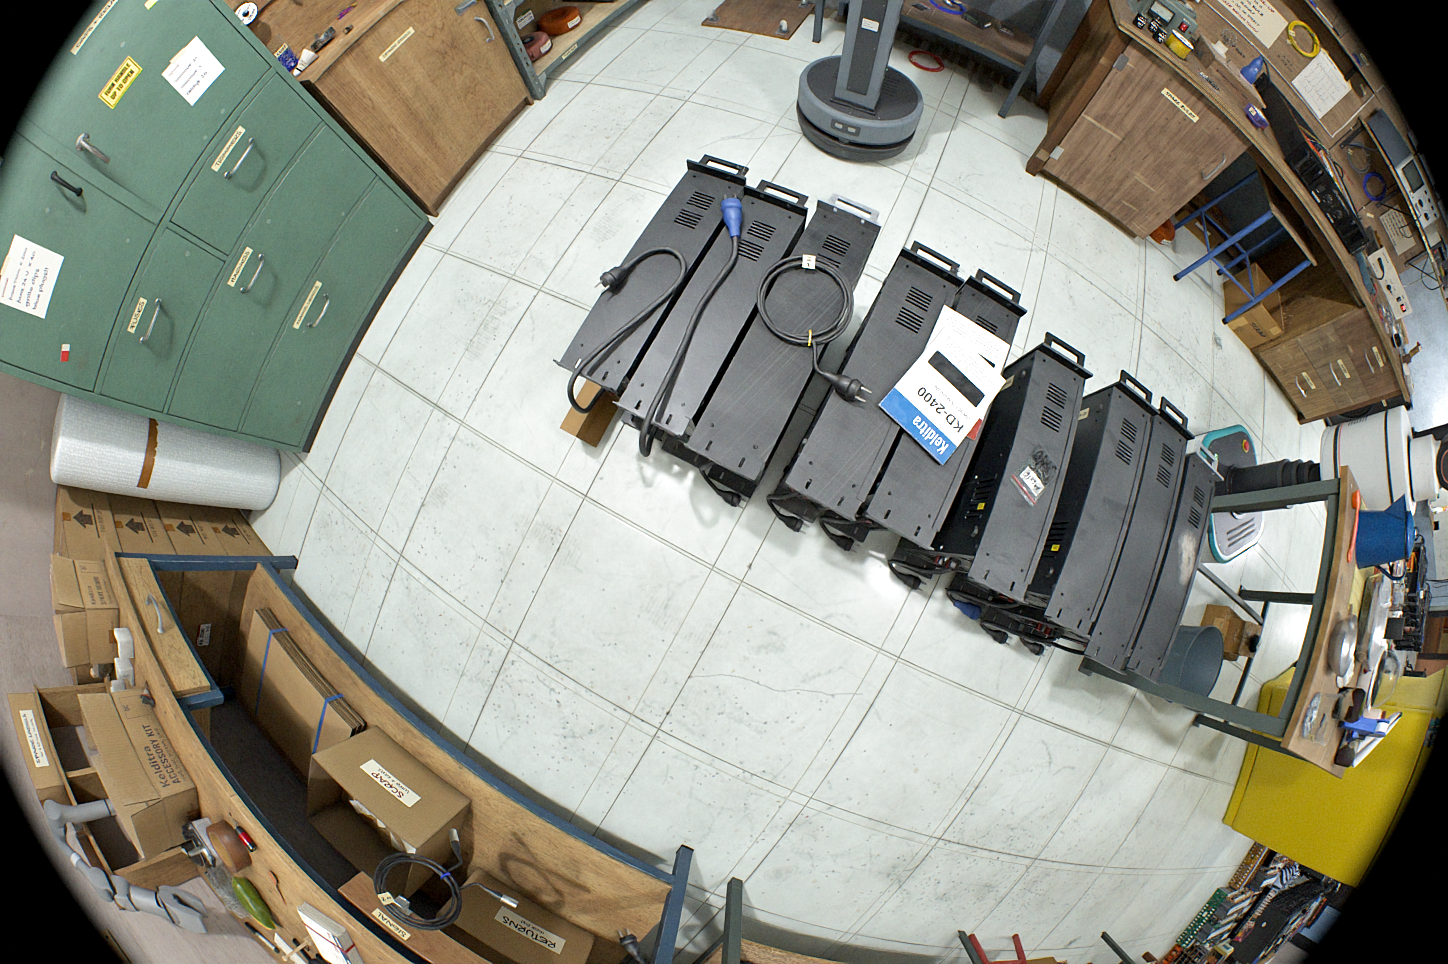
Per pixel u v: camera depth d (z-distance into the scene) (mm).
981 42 1123
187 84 316
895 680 1149
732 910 920
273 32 574
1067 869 955
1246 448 931
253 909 286
